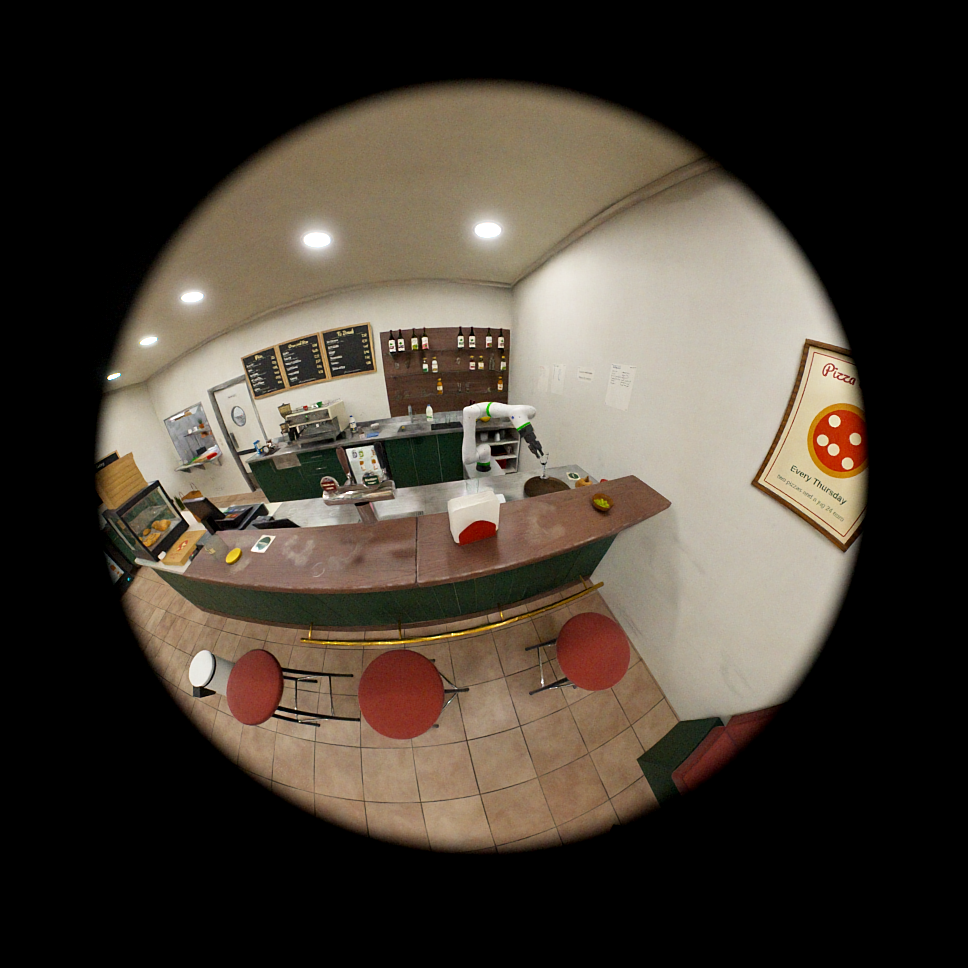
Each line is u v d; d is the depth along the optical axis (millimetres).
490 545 648
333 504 625
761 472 353
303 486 2229
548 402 1944
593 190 449
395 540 654
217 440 1845
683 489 732
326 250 864
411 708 379
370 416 2609
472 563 584
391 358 2285
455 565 576
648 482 952
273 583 415
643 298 703
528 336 2066
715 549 543
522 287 1906
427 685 458
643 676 716
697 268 370
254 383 1757
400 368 2384
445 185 521
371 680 440
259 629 826
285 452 1928
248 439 2130
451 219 843
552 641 750
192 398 1345
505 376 2794
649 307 693
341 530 672
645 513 735
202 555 382
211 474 2007
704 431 597
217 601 637
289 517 969
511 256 1391
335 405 2115
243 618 790
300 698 543
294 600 764
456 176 460
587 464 1500
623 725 487
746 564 385
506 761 435
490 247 1244
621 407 1079
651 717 464
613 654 503
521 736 560
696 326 502
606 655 506
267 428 2152
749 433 396
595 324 1109
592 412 1358
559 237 989
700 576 597
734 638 332
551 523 731
